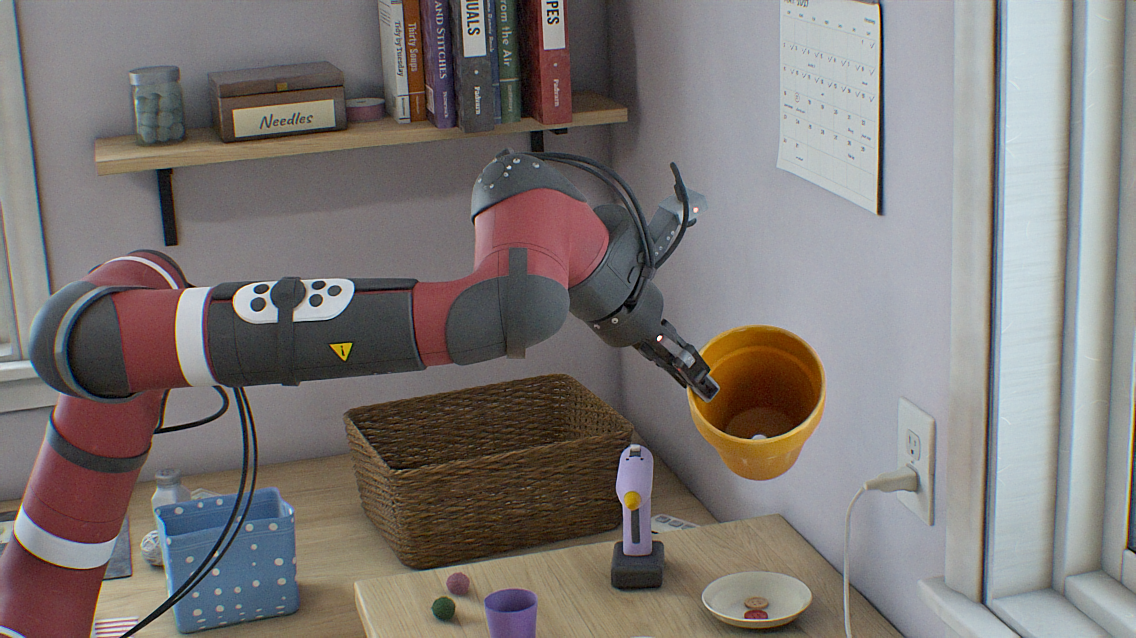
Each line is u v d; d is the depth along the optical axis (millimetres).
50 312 1502
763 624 1932
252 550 2256
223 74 2571
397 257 2807
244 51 2648
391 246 2799
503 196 1526
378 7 2670
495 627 1913
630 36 2680
